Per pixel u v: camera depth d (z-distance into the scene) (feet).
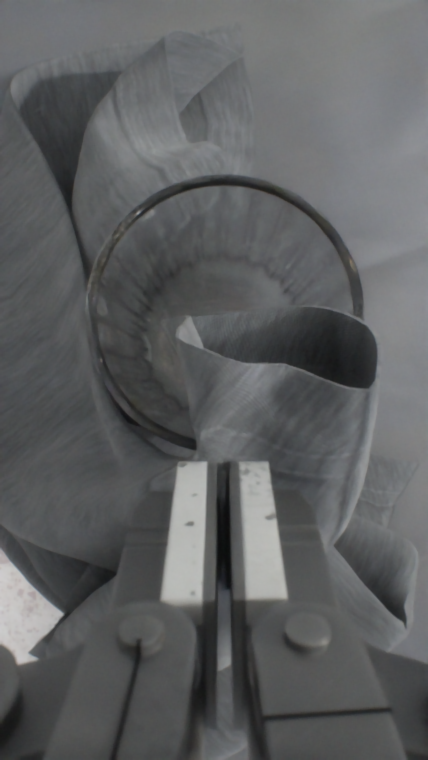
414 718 0.213
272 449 0.374
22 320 0.690
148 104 0.701
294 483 0.376
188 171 0.627
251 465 0.348
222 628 0.381
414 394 0.814
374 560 0.773
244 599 0.249
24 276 0.700
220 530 0.345
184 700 0.201
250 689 0.229
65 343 0.644
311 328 0.463
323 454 0.363
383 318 0.815
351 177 0.818
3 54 0.820
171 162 0.634
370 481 0.804
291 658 0.217
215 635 0.256
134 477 0.486
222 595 0.366
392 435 0.813
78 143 0.810
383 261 0.816
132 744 0.187
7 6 0.821
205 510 0.307
